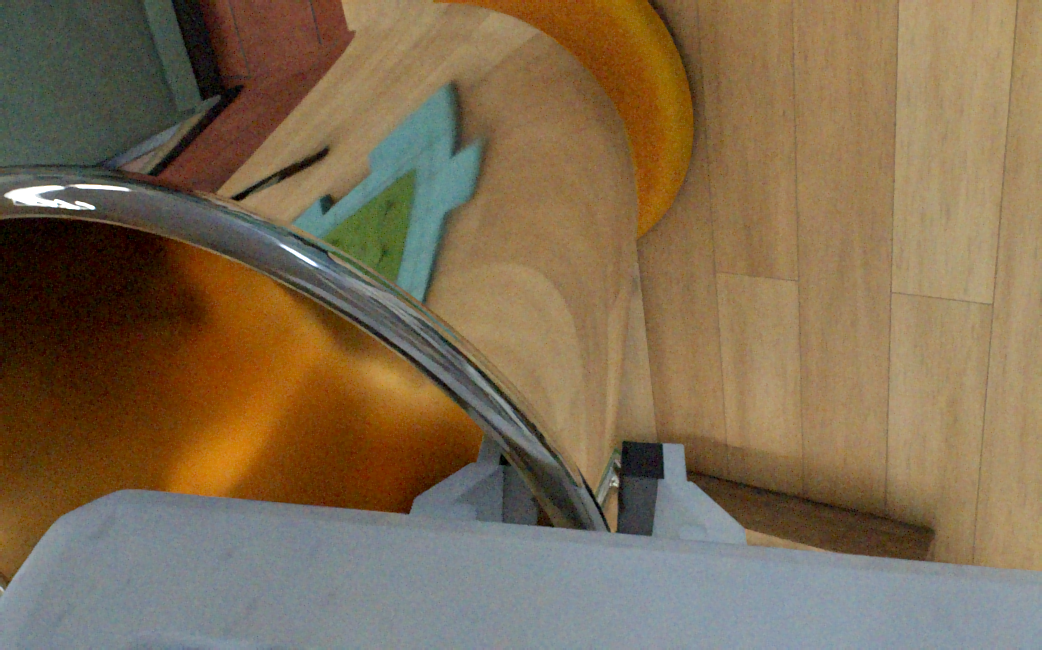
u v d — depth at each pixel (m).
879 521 0.487
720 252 0.469
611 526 0.552
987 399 0.430
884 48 0.384
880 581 0.178
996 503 0.452
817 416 0.483
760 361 0.486
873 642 0.165
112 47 1.630
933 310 0.424
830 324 0.455
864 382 0.459
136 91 1.679
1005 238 0.393
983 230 0.396
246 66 1.835
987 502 0.454
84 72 1.596
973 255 0.403
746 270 0.465
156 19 1.682
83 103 1.602
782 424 0.497
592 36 0.423
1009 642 0.166
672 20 0.426
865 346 0.450
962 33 0.366
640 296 0.507
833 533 0.485
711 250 0.471
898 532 0.479
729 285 0.475
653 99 0.421
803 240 0.442
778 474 0.513
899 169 0.403
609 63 0.424
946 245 0.407
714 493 0.525
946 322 0.423
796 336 0.468
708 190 0.456
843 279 0.440
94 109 1.619
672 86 0.420
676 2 0.421
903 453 0.466
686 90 0.428
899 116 0.393
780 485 0.516
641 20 0.413
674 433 0.539
